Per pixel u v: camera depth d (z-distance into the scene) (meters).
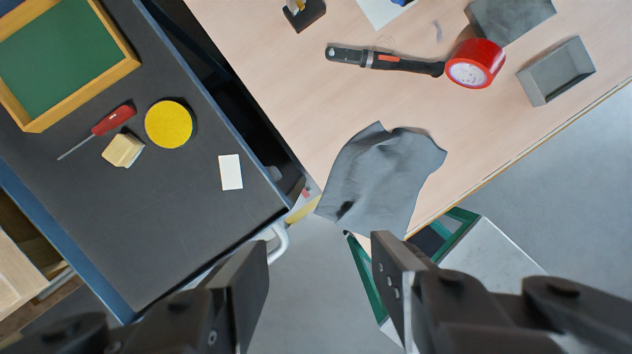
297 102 0.537
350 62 0.509
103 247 0.497
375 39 0.529
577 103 0.554
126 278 0.505
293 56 0.527
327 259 1.359
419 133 0.521
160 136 0.457
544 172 1.348
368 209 0.552
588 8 0.535
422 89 0.542
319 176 0.553
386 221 0.554
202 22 0.516
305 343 1.402
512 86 0.546
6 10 0.435
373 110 0.543
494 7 0.509
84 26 0.453
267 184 0.495
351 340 1.408
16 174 0.480
